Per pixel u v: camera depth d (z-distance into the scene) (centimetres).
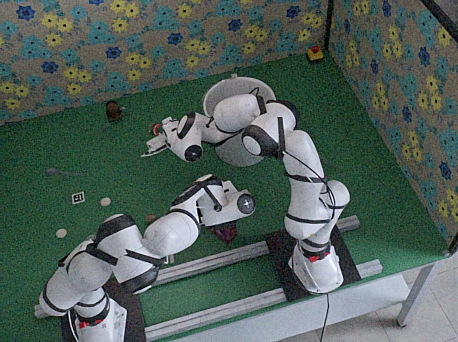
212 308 189.3
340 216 214.4
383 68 219.6
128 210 222.6
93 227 218.4
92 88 256.7
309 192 162.1
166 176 232.6
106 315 177.7
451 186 189.8
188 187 164.9
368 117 246.9
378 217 213.1
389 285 251.4
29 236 217.6
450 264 281.4
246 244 209.1
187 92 264.7
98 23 230.0
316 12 259.2
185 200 153.2
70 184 233.1
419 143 205.3
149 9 231.8
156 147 201.2
